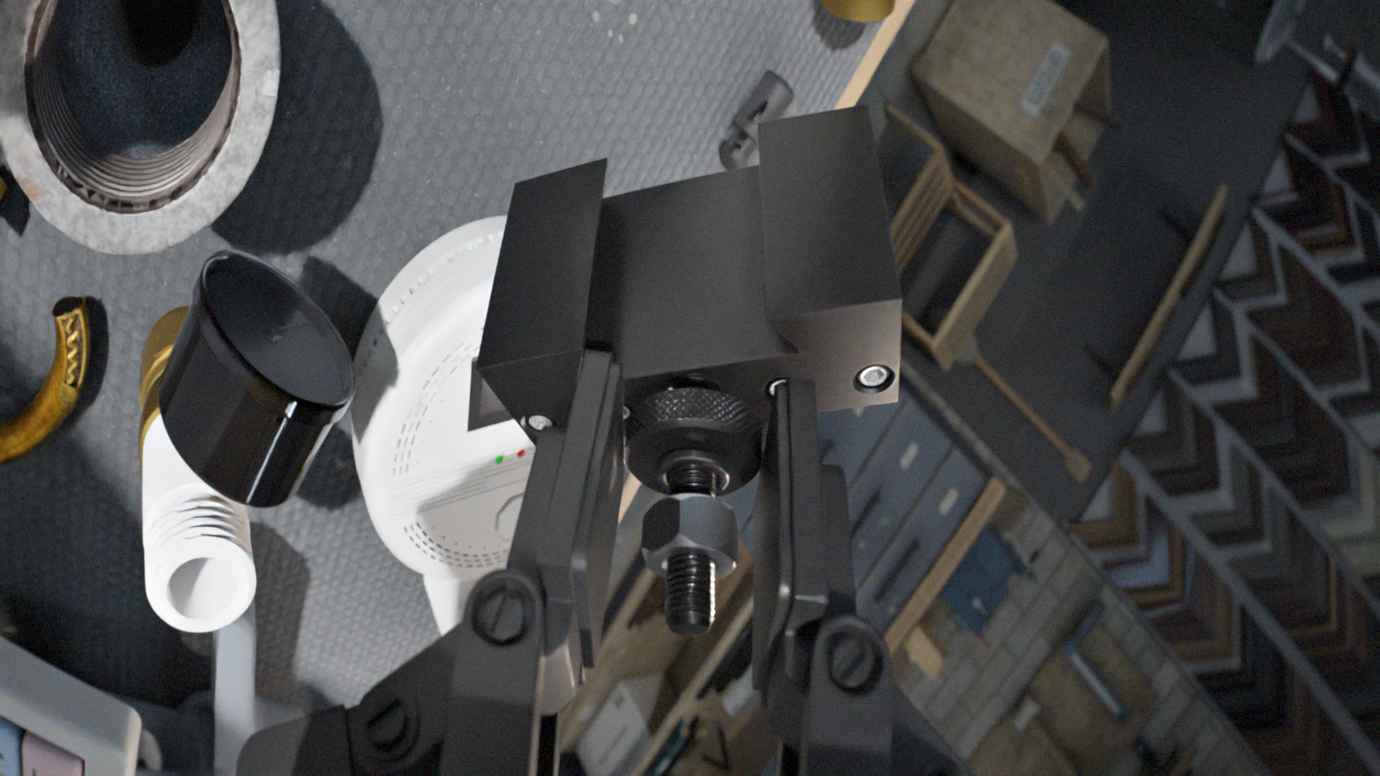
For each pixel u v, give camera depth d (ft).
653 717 7.948
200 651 0.640
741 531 6.278
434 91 0.538
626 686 8.034
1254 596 4.842
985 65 5.356
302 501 0.659
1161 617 5.361
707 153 0.807
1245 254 5.207
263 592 0.675
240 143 0.308
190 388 0.321
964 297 5.844
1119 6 6.227
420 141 0.555
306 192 0.500
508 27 0.552
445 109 0.555
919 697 6.906
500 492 0.708
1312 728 4.195
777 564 0.315
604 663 7.366
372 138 0.520
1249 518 4.910
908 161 6.754
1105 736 5.567
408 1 0.477
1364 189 4.292
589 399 0.352
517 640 0.280
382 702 0.254
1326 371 4.528
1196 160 5.617
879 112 5.958
